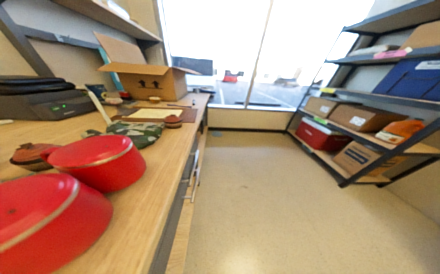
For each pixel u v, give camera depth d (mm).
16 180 115
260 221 816
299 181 1162
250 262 634
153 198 196
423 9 821
